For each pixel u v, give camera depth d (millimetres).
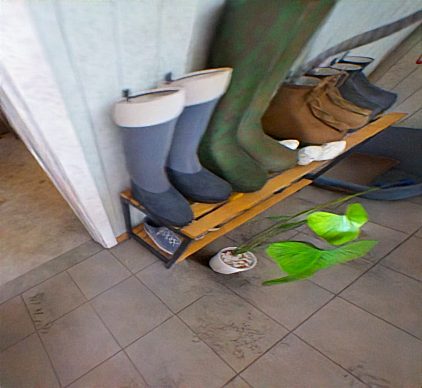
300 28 288
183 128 339
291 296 642
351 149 696
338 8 416
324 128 483
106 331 675
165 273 783
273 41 264
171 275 773
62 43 232
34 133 302
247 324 611
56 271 893
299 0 228
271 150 454
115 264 858
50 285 847
